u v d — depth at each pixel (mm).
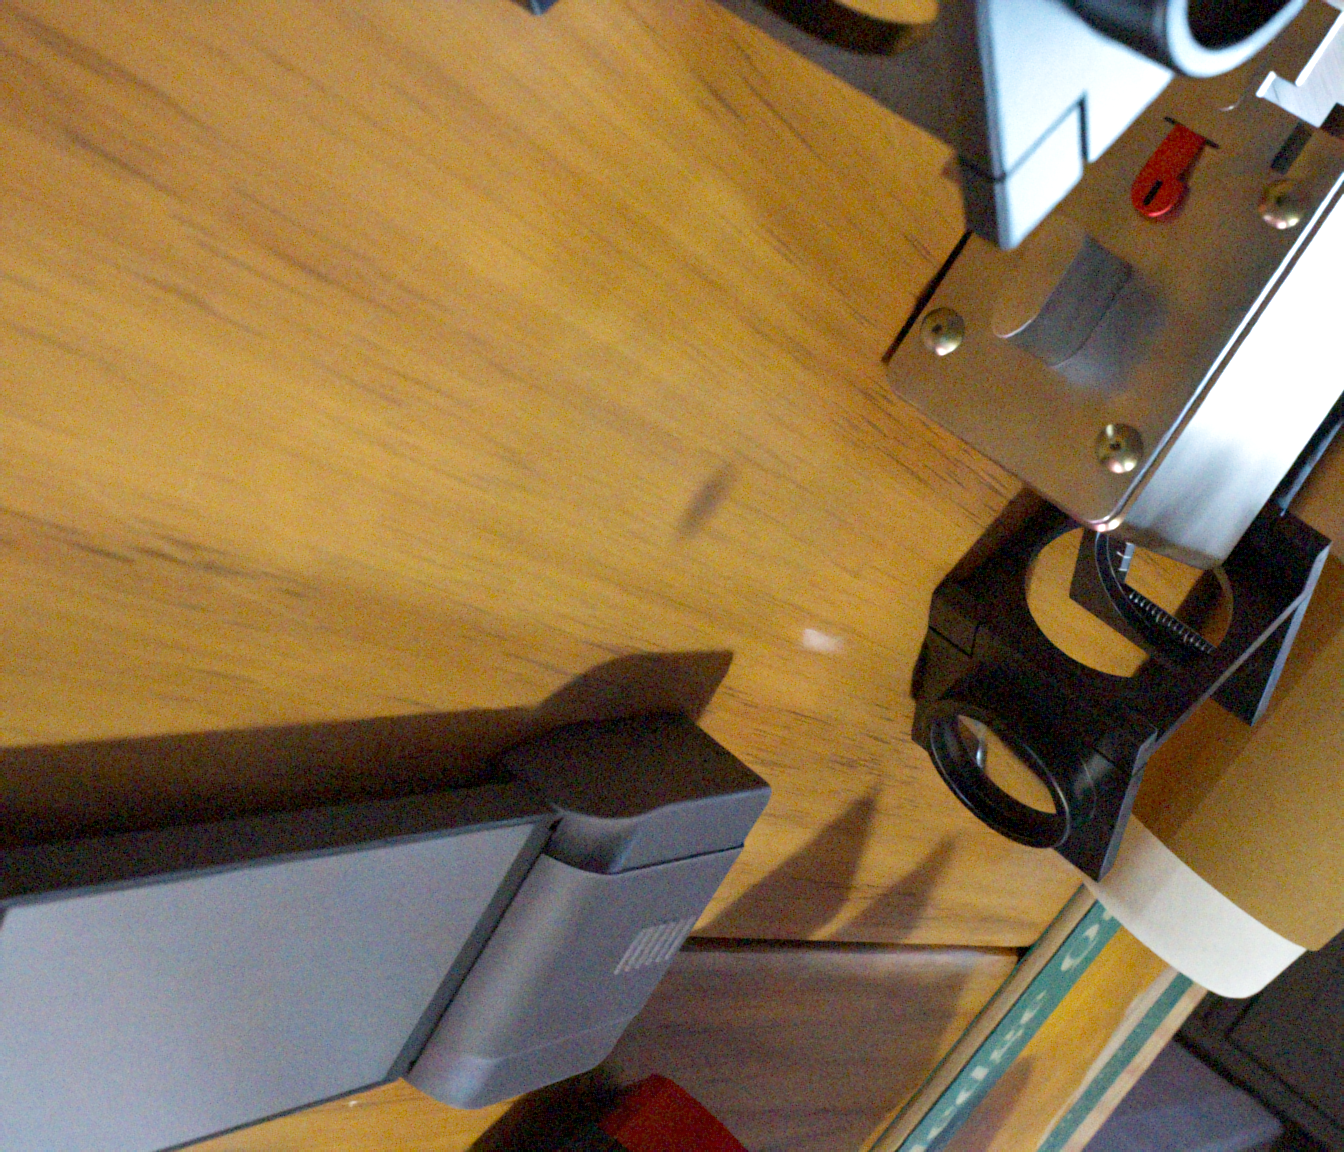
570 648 208
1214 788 365
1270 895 364
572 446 186
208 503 152
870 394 226
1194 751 368
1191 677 273
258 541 159
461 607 188
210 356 143
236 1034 182
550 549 194
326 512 164
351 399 158
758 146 180
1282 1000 1783
